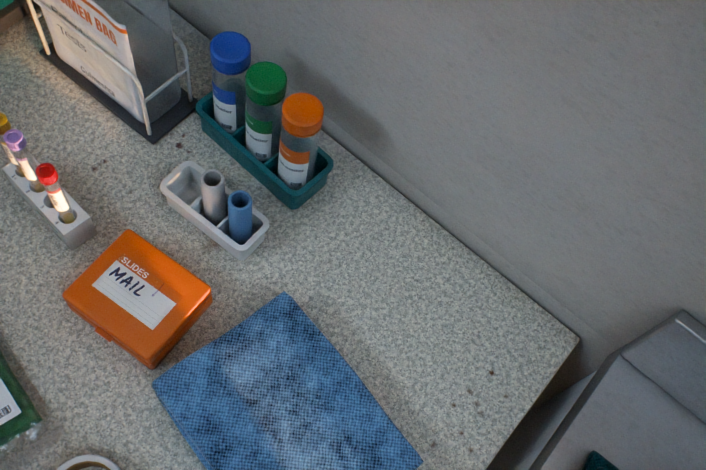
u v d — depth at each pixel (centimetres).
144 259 65.1
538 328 71.9
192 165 70.1
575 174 57.2
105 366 64.0
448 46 57.0
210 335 66.6
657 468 63.3
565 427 64.8
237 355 62.2
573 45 48.7
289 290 69.7
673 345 61.0
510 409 67.8
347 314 69.5
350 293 70.5
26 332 64.3
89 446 60.9
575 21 47.3
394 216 75.0
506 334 71.1
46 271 67.0
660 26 43.5
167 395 59.9
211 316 67.4
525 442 76.2
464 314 71.4
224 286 68.9
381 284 71.5
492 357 69.8
